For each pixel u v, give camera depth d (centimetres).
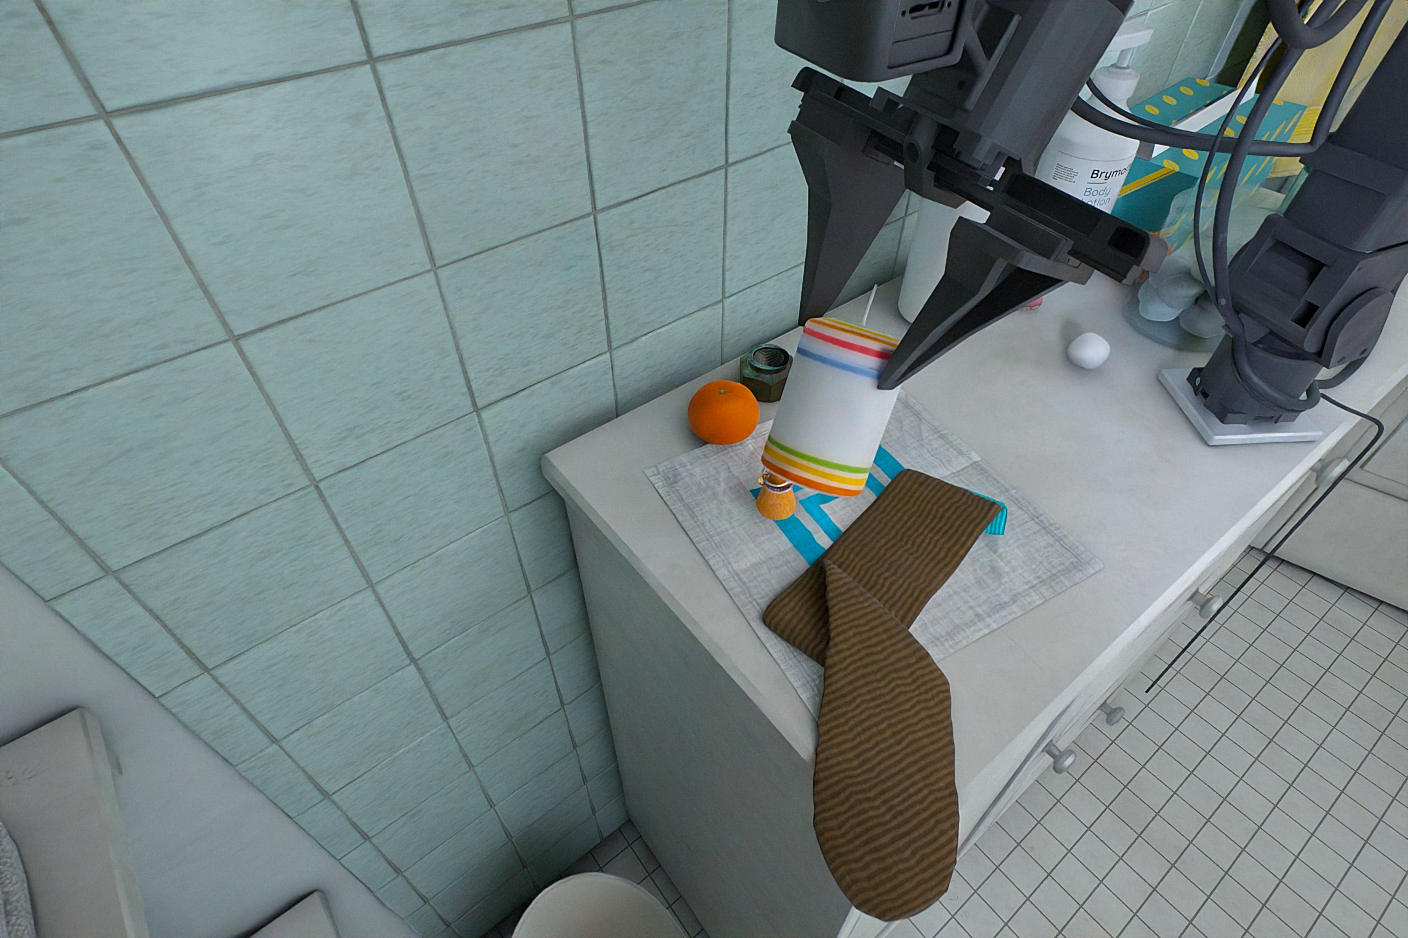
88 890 38.6
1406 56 39.6
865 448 33.2
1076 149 63.2
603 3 40.9
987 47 25.2
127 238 33.7
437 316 45.4
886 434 55.6
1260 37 96.5
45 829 40.6
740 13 46.6
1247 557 152.5
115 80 30.5
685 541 48.8
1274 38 85.1
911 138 27.5
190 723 51.7
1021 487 52.0
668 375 62.0
